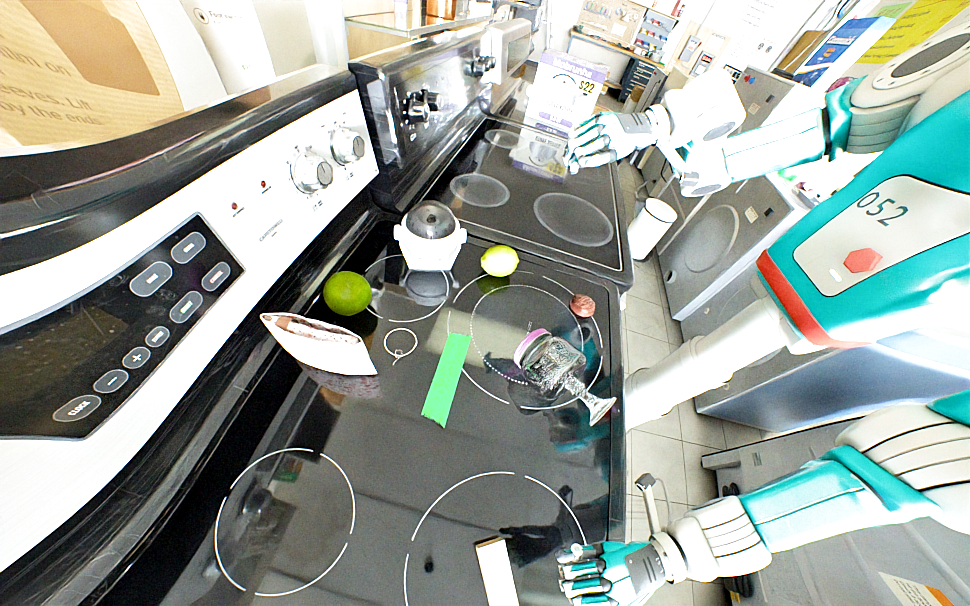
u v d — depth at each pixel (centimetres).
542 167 87.7
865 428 22.1
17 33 31.2
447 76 61.4
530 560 31.3
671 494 125.1
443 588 28.1
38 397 16.5
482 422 39.9
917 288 24.1
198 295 25.3
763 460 102.2
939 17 338.9
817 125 31.2
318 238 46.0
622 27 488.3
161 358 22.7
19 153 16.9
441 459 36.1
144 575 23.2
